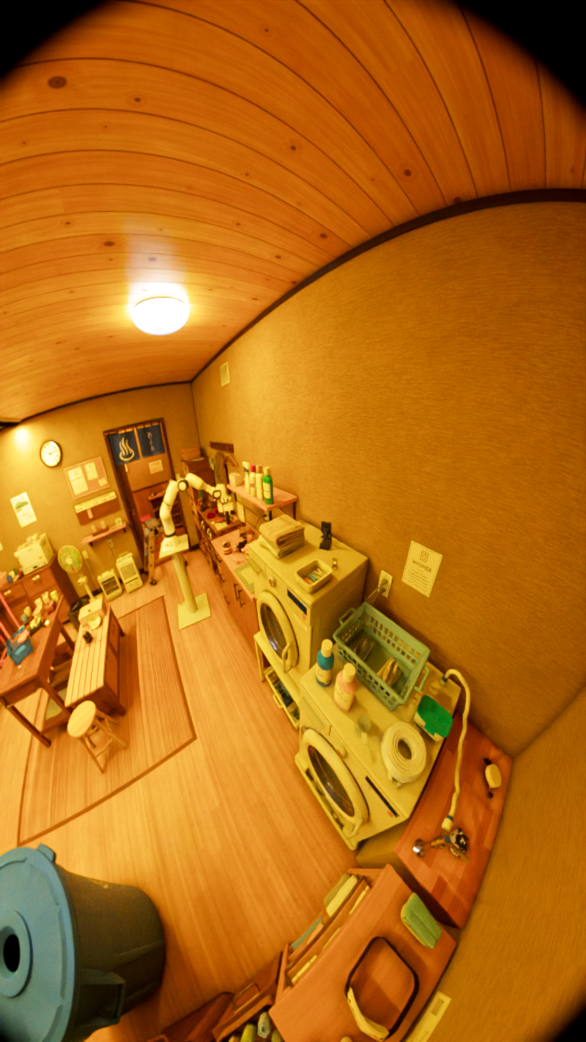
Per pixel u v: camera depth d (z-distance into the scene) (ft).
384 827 2.067
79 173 0.577
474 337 1.503
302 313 3.195
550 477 1.295
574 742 1.021
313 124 0.697
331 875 2.892
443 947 0.865
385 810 1.919
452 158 0.652
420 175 0.914
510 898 0.742
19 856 1.067
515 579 1.788
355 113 0.578
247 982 1.581
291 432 4.471
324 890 2.717
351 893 1.536
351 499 3.630
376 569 3.577
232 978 1.673
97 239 1.246
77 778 3.816
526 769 1.589
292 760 4.619
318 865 3.044
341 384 3.080
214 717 5.475
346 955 1.046
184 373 8.060
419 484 2.548
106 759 4.343
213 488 7.542
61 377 4.121
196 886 2.744
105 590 9.364
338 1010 0.692
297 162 1.015
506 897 0.785
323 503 4.276
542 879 0.585
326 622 3.308
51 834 2.681
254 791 4.140
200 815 3.730
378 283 2.065
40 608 5.143
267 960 1.917
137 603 9.293
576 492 1.110
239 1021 0.800
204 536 10.465
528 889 0.643
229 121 0.646
